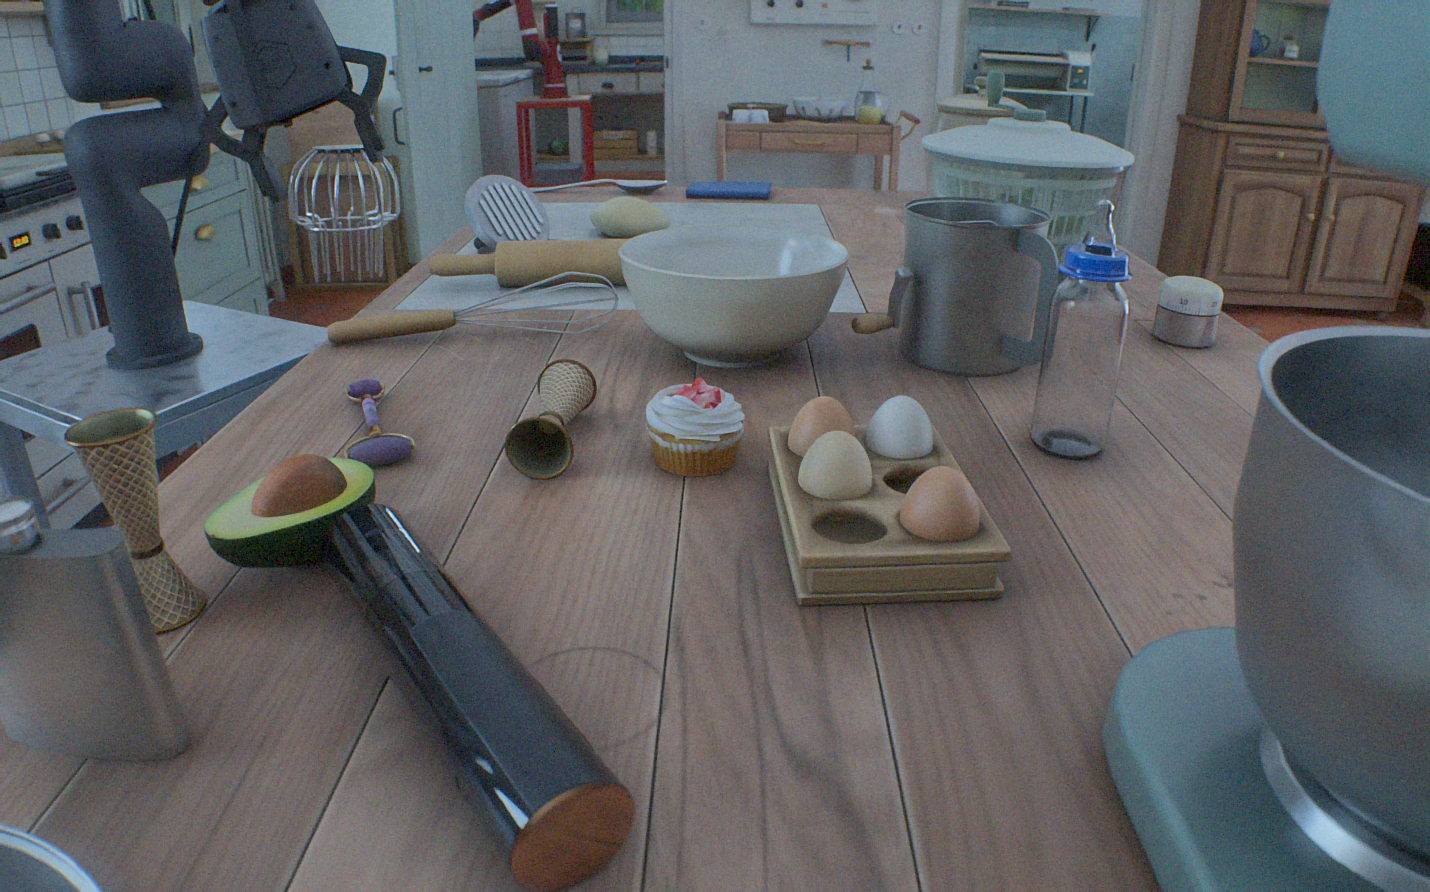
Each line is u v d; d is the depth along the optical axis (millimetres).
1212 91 3811
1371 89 217
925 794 366
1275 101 4018
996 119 1082
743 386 771
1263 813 303
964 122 1355
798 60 4076
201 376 1082
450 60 3771
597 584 507
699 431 606
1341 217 3850
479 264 1031
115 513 435
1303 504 251
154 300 1100
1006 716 408
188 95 1067
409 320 865
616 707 416
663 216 1260
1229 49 3660
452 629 387
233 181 2866
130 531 442
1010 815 354
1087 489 606
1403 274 3965
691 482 616
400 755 385
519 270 1021
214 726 395
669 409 612
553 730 334
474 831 348
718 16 4005
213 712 404
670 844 344
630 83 7232
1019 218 825
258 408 730
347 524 470
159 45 1025
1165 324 878
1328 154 3753
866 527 547
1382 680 228
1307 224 3871
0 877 268
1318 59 3923
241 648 448
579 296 1011
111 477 422
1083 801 359
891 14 3974
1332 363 336
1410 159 204
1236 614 310
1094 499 593
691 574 516
